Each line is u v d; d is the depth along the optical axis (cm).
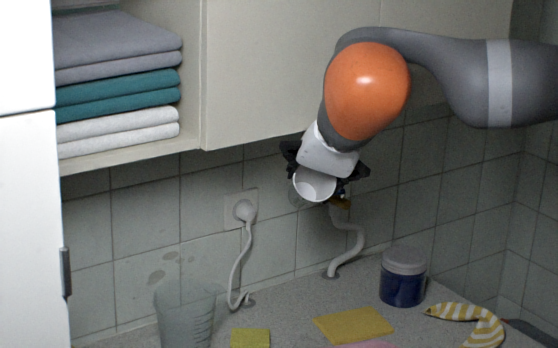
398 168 218.7
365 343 182.1
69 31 137.3
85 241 172.9
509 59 127.9
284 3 143.4
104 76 133.3
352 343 182.7
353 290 207.1
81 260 173.9
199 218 187.6
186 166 180.7
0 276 97.0
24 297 99.8
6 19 86.9
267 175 194.5
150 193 177.9
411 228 230.0
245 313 195.7
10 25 87.3
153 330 187.7
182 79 145.9
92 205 170.9
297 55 148.8
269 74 146.8
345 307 200.0
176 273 189.3
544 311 253.1
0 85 89.0
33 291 100.2
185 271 190.6
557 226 242.8
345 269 216.2
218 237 192.6
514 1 222.0
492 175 242.4
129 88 136.4
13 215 95.3
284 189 198.9
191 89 144.2
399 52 139.4
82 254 173.5
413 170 222.3
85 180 168.0
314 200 159.5
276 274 207.1
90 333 181.8
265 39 143.7
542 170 242.9
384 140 212.2
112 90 134.7
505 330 194.1
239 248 197.4
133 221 177.9
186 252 188.8
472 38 173.0
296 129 154.6
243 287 202.4
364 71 128.7
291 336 188.3
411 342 188.2
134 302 185.4
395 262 197.0
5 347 100.7
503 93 127.9
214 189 187.2
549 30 230.9
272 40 144.7
